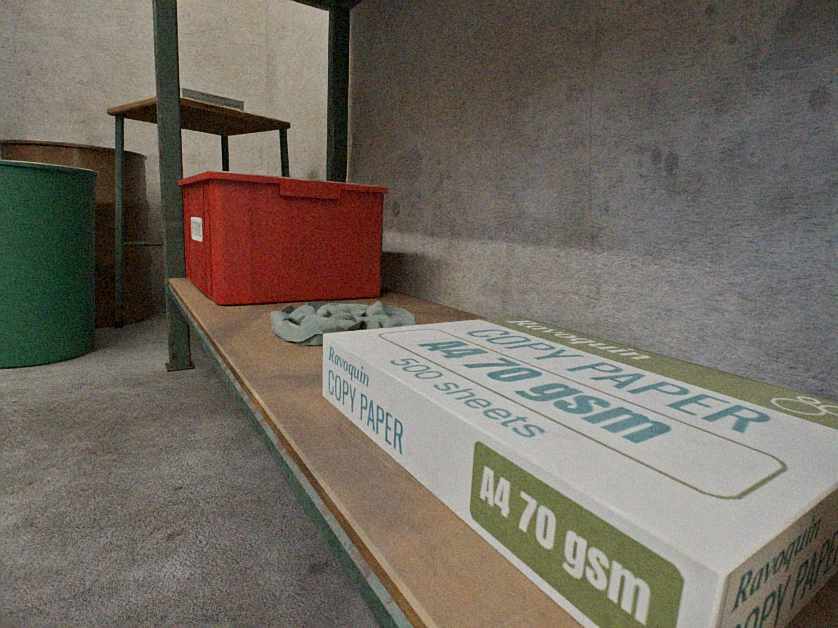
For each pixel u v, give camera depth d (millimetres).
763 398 272
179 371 1012
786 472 186
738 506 161
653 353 362
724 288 483
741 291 470
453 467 233
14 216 915
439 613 174
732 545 140
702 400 264
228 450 688
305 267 778
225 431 747
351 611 416
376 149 1096
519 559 196
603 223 599
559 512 177
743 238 466
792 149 427
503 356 332
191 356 1120
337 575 458
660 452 198
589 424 223
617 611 157
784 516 156
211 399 871
